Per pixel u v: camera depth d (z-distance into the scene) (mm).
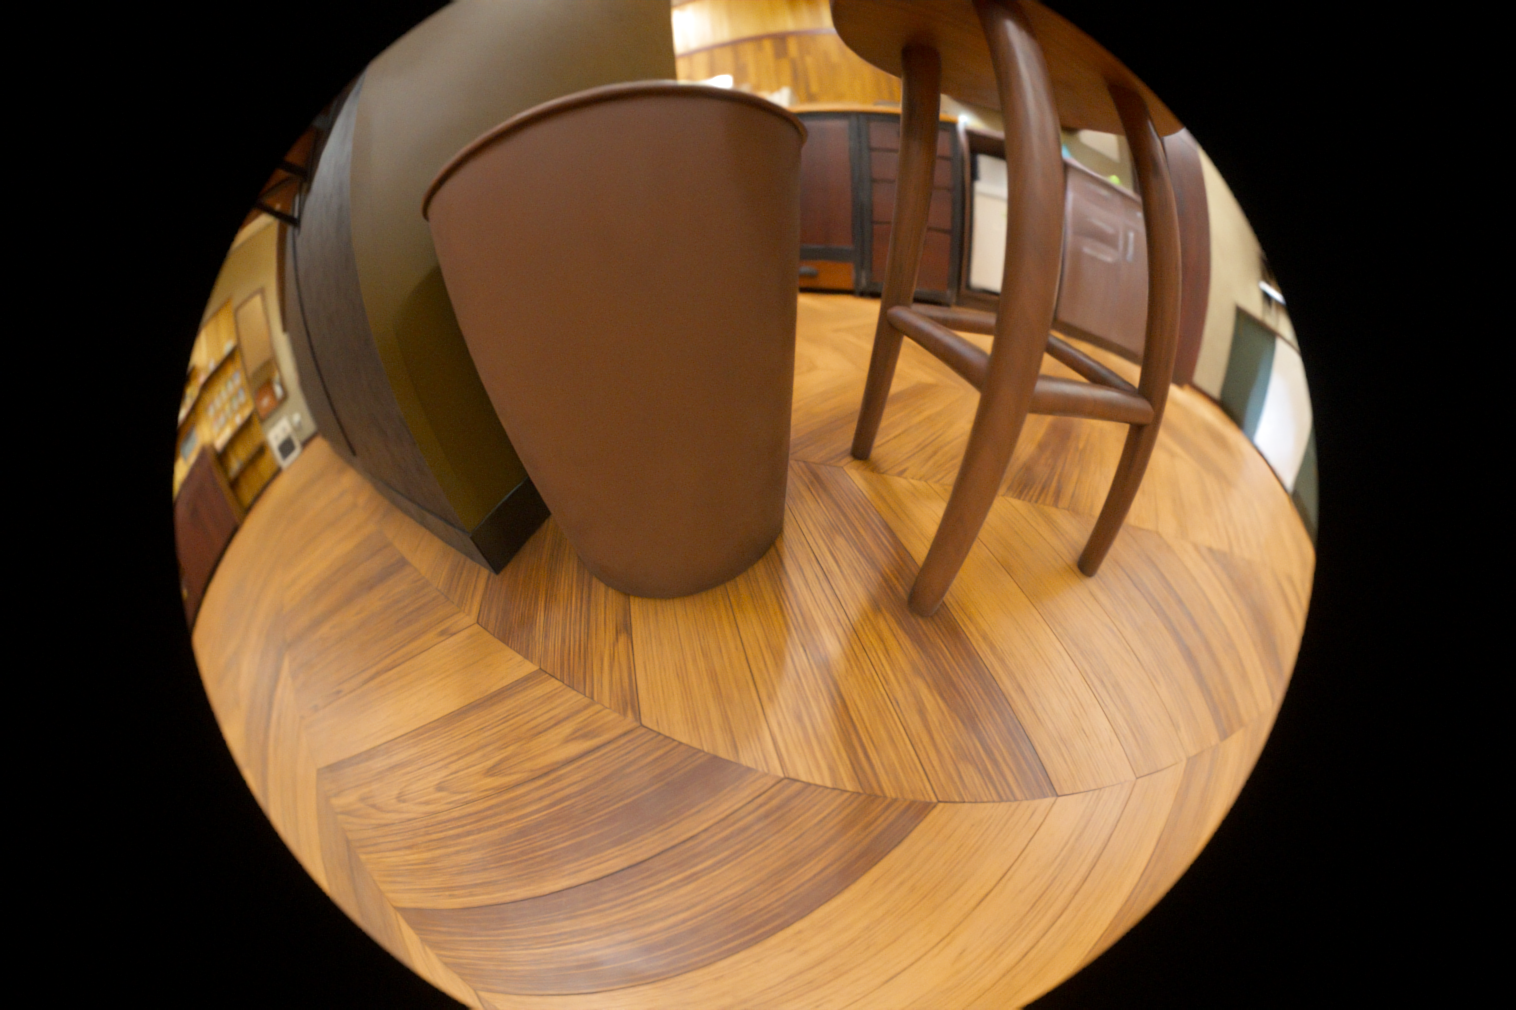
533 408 150
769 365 184
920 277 1115
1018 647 196
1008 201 93
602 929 78
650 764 168
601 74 179
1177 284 66
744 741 179
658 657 226
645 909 94
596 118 66
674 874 114
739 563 264
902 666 205
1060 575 233
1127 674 143
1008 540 274
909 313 235
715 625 244
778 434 226
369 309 119
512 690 200
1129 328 845
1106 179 450
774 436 222
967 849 102
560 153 72
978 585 244
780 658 221
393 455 244
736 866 119
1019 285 108
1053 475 339
